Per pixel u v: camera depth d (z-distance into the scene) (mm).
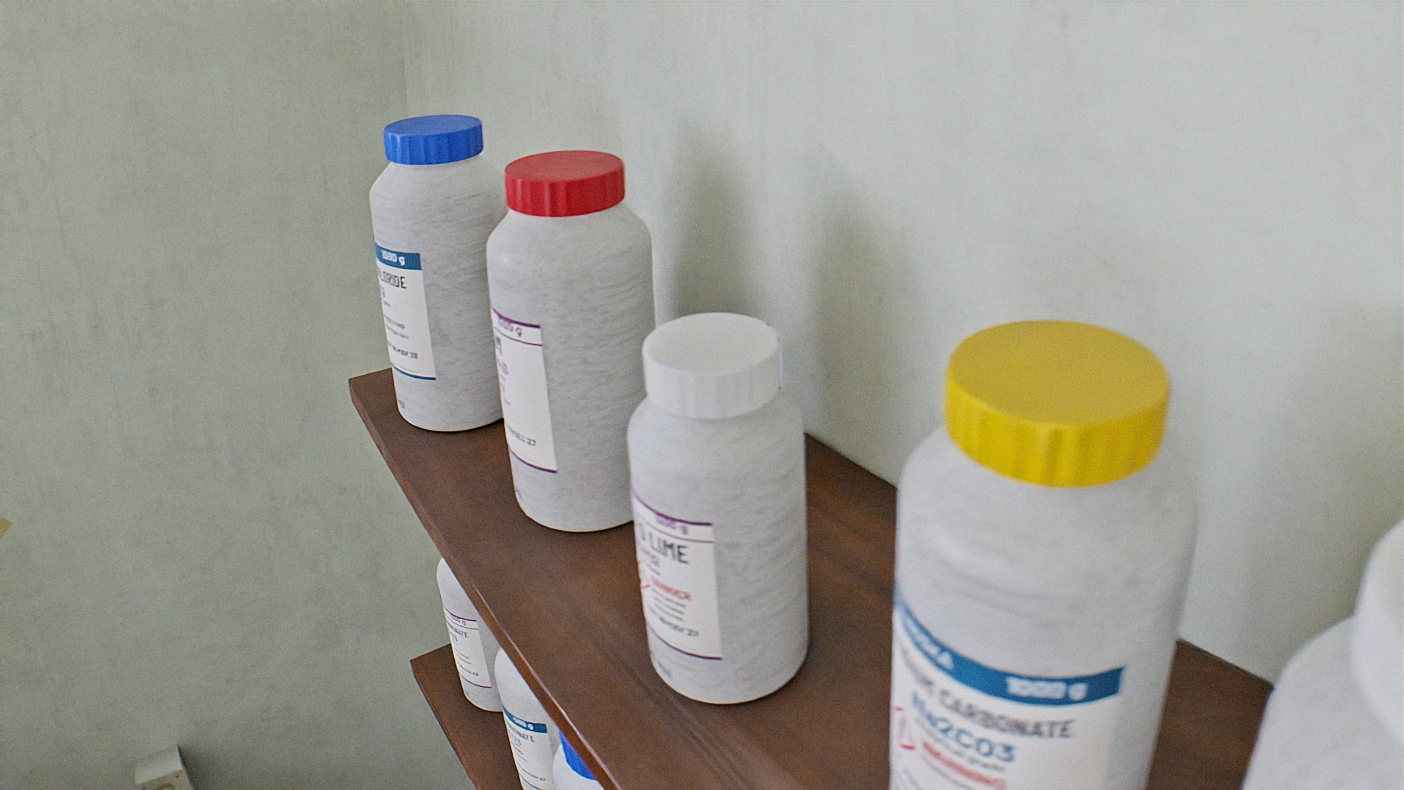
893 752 271
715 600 335
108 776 919
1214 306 368
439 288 543
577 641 379
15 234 882
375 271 1254
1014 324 286
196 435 1058
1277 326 346
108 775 919
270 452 1138
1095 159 408
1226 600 367
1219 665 362
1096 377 248
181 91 1034
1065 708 219
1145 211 390
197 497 1056
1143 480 236
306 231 1173
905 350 513
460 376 554
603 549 452
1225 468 366
